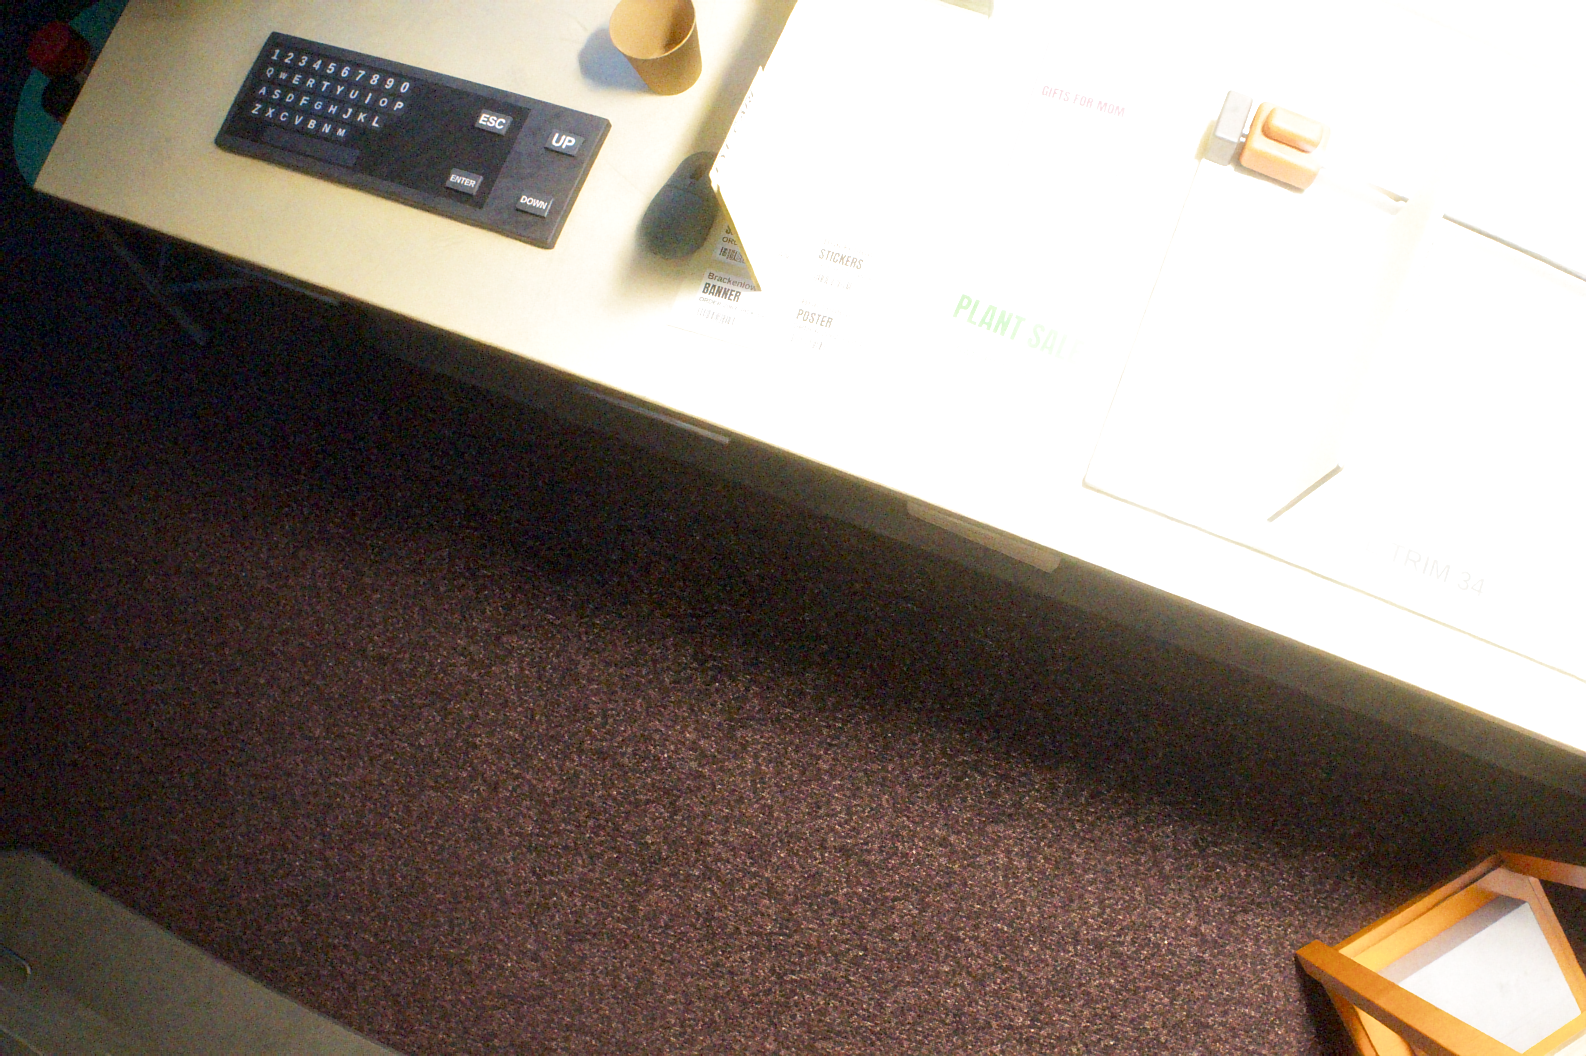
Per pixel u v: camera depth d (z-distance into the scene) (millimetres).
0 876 1780
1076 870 1998
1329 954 1857
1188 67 1179
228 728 1988
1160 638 1841
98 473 2023
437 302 1144
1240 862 2004
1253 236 1144
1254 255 1143
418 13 1172
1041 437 1142
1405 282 920
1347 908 2000
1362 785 2018
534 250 1150
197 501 2022
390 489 2031
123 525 2016
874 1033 1969
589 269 1149
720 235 1151
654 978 1969
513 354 1147
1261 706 2027
